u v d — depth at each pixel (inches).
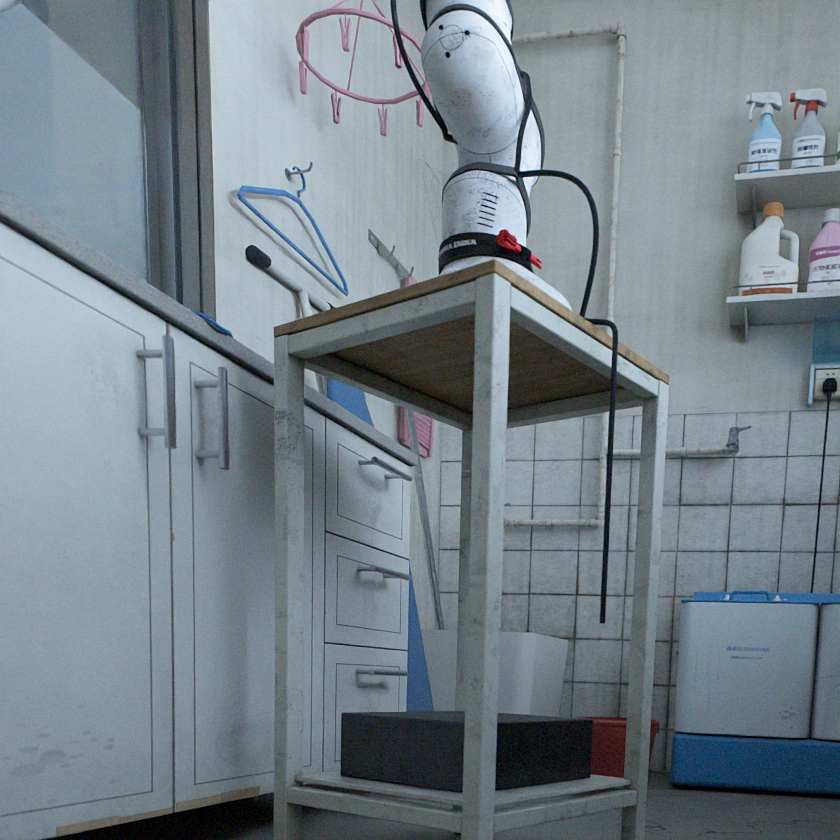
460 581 55.80
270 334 70.91
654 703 101.52
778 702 83.10
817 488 95.60
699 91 94.63
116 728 38.35
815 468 95.46
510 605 104.11
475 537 36.78
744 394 96.34
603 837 58.65
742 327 95.78
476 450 36.46
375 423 88.84
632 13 95.38
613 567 101.09
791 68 92.57
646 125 96.06
